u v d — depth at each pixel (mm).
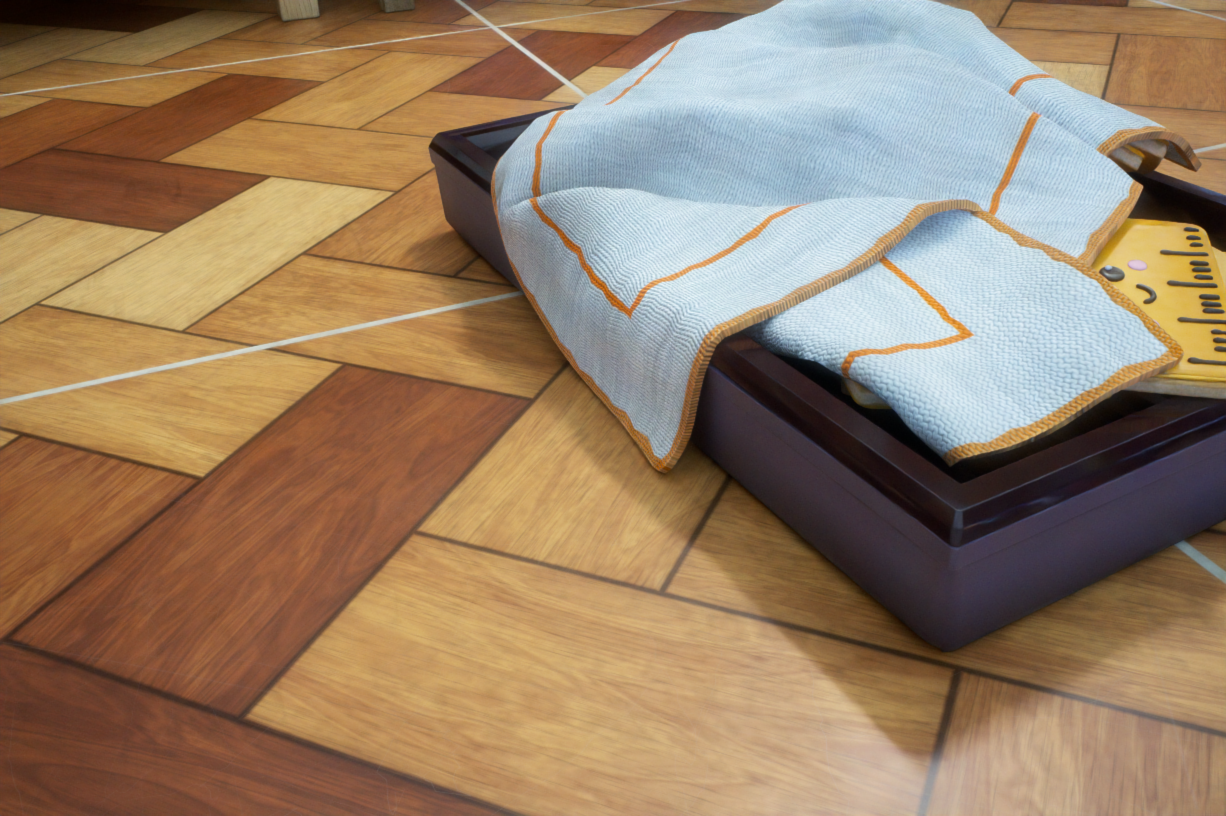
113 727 365
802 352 424
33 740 362
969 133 491
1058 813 321
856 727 351
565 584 414
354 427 512
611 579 415
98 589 424
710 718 357
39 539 452
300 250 683
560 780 339
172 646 396
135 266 674
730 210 499
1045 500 352
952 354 409
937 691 362
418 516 453
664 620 396
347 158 820
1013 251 445
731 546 428
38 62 1096
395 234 697
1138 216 561
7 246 709
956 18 541
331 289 635
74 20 1245
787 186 510
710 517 444
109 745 359
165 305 627
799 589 406
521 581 417
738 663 377
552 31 1107
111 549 444
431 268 653
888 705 358
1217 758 335
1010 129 486
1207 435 380
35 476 490
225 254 683
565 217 524
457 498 462
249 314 613
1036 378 391
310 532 447
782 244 476
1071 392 383
